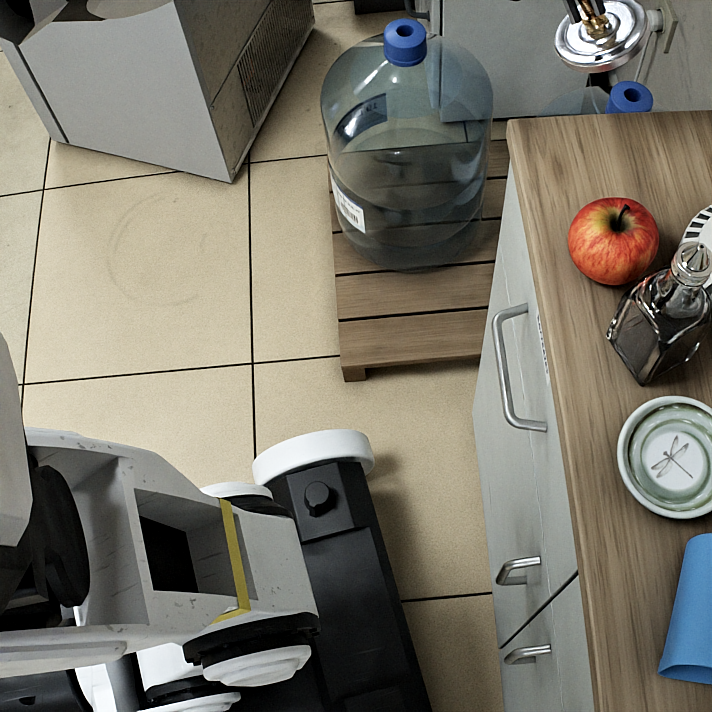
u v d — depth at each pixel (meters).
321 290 1.716
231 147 1.747
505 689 1.265
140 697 1.276
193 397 1.648
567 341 0.706
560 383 0.693
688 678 0.593
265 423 1.618
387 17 1.989
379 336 1.565
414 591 1.479
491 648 1.431
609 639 0.612
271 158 1.848
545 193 0.762
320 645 1.270
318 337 1.677
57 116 1.795
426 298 1.587
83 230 1.815
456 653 1.432
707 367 0.688
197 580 0.809
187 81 1.528
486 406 1.265
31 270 1.787
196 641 0.831
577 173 0.769
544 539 0.842
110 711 1.112
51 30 1.510
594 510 0.651
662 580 0.626
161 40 1.440
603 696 0.597
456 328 1.560
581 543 0.643
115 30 1.453
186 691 1.118
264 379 1.652
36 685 1.113
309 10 1.918
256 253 1.759
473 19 1.548
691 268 0.564
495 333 0.824
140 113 1.678
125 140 1.795
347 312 1.587
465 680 1.413
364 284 1.607
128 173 1.864
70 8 0.537
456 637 1.443
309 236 1.765
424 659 1.432
